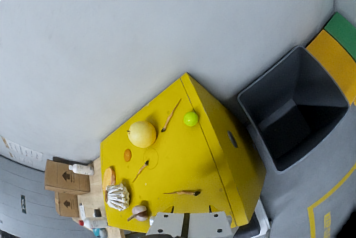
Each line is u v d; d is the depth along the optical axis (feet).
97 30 0.929
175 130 1.258
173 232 0.337
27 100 1.154
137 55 1.203
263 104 2.447
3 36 0.539
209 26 1.128
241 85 1.951
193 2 0.935
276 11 1.052
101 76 1.267
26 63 0.856
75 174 2.581
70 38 0.894
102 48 1.057
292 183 1.968
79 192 2.504
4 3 0.350
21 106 1.176
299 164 2.062
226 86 1.871
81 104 1.471
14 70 0.828
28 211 1.773
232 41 1.301
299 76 1.871
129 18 0.934
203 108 1.150
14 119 1.280
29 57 0.834
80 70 1.145
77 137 2.005
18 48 0.715
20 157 2.366
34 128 1.566
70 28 0.835
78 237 2.554
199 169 0.949
